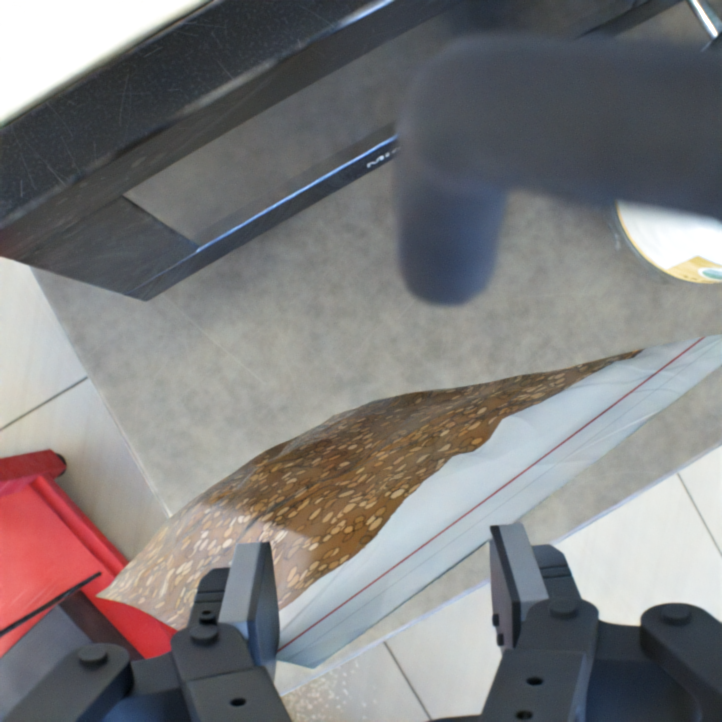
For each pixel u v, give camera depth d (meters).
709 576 1.478
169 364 0.595
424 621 1.493
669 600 1.480
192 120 0.342
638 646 0.182
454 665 1.490
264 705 0.157
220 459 0.593
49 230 0.367
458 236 0.052
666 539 1.482
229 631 0.189
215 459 0.594
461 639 1.491
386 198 0.592
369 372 0.591
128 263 0.476
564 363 0.587
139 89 0.335
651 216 0.462
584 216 0.588
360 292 0.592
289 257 0.594
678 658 0.168
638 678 0.178
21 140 0.337
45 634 1.261
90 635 1.270
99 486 1.514
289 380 0.593
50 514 1.365
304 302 0.593
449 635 1.491
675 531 1.481
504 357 0.588
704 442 0.583
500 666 0.162
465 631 1.491
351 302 0.592
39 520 1.366
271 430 0.593
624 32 0.572
